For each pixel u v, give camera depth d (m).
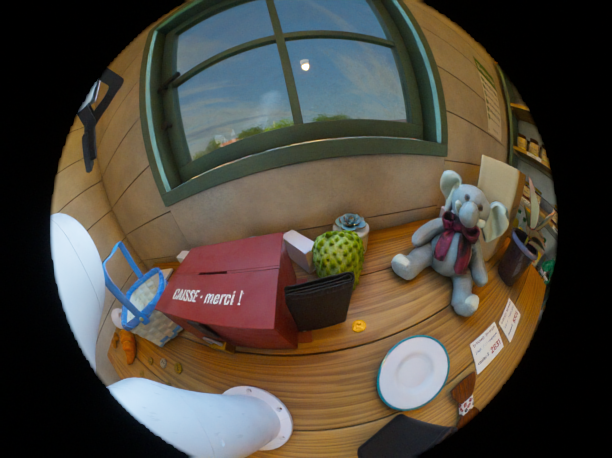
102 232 0.204
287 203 0.350
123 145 0.165
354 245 0.225
